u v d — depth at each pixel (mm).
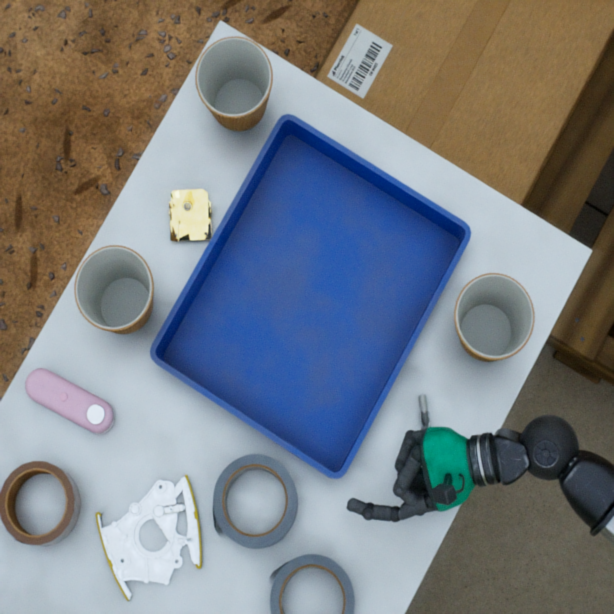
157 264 1969
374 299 1952
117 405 1937
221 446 1924
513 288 1859
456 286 1956
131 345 1950
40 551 1905
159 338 1901
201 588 1892
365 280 1957
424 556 1894
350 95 2434
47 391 1915
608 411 2784
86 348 1951
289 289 1957
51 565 1901
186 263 1969
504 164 2408
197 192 1952
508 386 1931
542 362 2803
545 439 1744
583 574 2731
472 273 1959
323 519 1905
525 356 1938
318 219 1973
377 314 1948
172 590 1893
